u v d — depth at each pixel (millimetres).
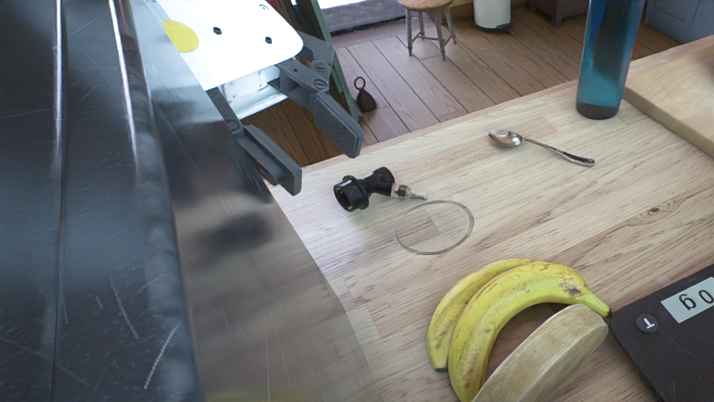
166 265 73
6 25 121
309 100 304
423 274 391
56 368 60
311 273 245
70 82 105
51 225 77
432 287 383
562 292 338
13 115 96
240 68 260
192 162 114
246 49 263
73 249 73
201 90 184
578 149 511
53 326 64
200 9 255
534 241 419
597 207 450
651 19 2778
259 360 90
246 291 105
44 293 68
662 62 647
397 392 322
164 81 130
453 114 2137
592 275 394
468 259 403
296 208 442
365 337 350
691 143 519
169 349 62
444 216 438
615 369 336
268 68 285
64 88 103
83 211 78
